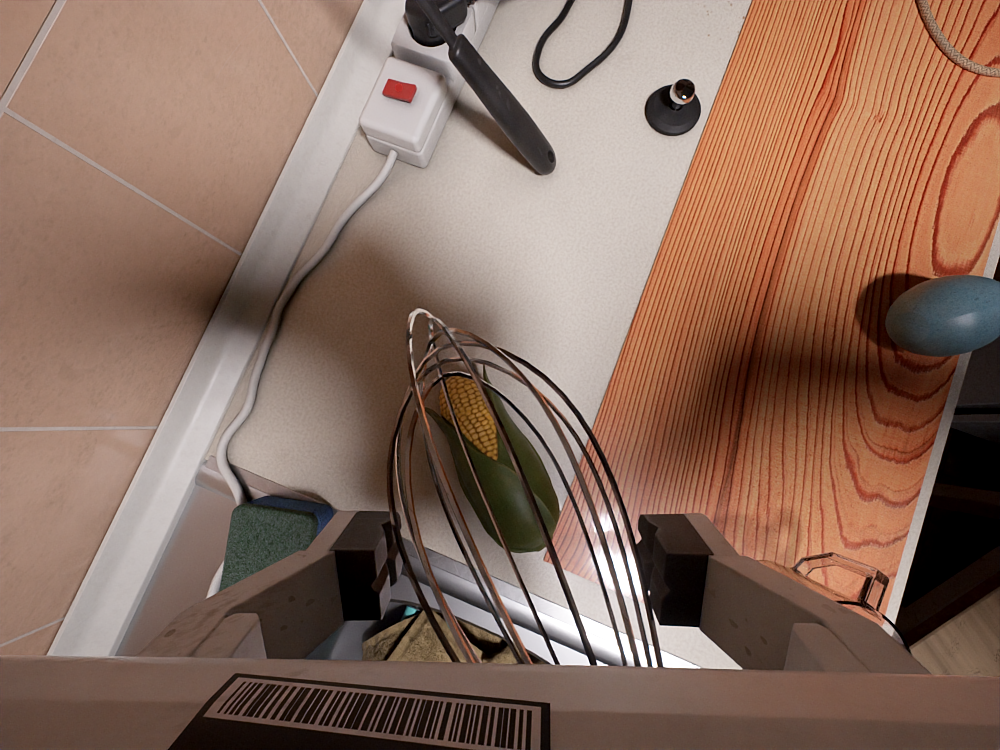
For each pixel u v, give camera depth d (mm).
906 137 335
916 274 322
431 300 334
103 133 206
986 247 322
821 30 349
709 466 310
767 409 313
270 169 313
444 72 327
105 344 245
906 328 282
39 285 204
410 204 345
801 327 320
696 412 315
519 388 323
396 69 318
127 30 200
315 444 324
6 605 248
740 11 355
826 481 306
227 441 321
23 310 202
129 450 288
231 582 285
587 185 341
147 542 312
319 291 339
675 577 78
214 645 56
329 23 315
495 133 350
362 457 321
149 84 217
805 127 339
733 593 72
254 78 273
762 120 341
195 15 226
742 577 70
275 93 292
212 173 269
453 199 344
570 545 307
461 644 73
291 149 325
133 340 260
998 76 336
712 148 340
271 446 325
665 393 317
